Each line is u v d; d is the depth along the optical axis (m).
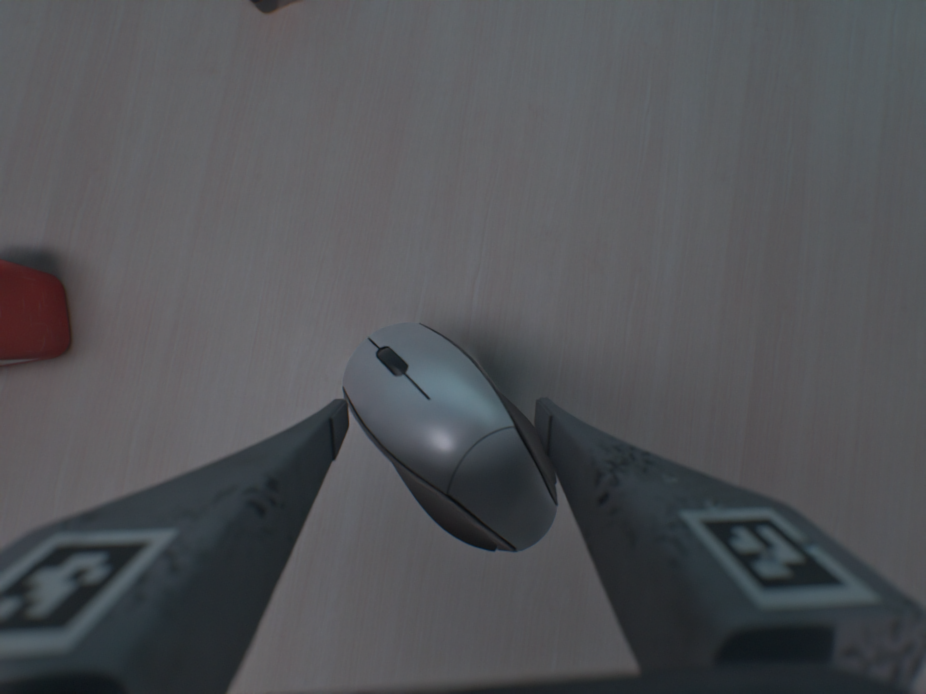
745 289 0.326
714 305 0.322
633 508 0.070
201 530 0.059
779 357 0.325
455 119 0.310
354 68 0.305
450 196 0.306
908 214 0.345
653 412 0.312
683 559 0.057
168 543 0.056
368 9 0.309
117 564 0.052
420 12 0.313
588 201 0.317
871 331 0.334
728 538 0.060
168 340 0.280
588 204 0.317
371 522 0.286
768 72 0.340
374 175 0.302
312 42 0.303
